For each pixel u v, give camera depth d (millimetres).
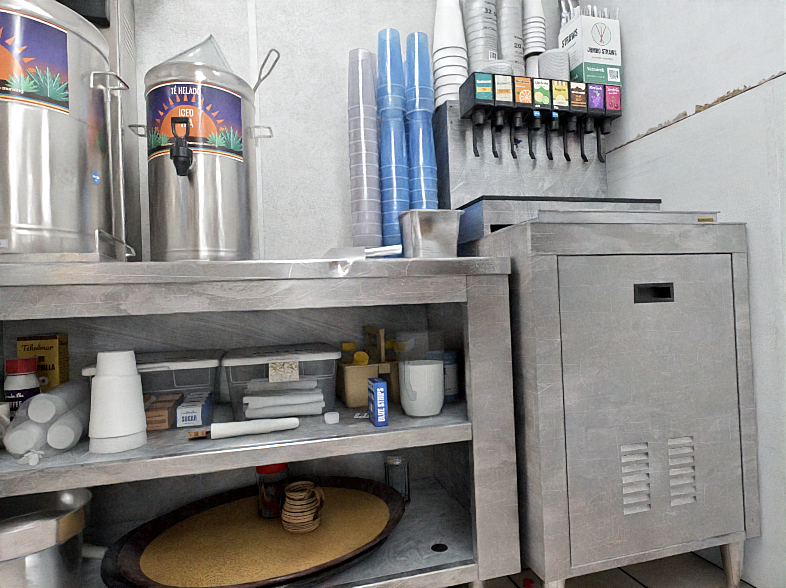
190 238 1174
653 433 1152
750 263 1244
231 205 1228
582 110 1557
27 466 923
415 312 1660
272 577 1020
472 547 1186
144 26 1480
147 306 941
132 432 1012
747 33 1233
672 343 1173
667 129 1479
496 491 1124
